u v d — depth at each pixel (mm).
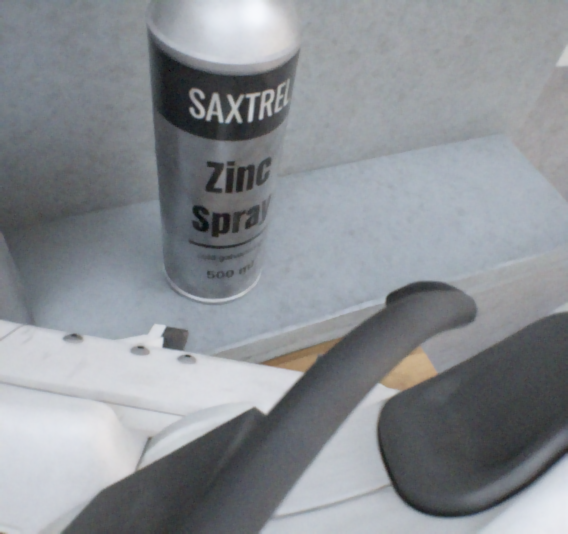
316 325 312
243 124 220
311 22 311
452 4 341
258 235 292
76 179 334
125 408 137
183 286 319
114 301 319
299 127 375
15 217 338
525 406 57
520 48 400
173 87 211
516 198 429
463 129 454
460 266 376
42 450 104
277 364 680
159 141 244
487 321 972
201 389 150
